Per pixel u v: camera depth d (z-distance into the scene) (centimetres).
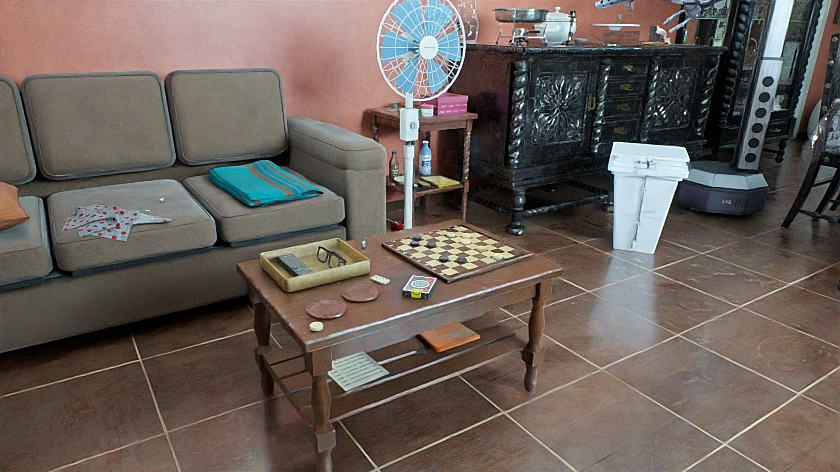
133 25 237.4
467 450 149.8
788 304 233.3
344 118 304.0
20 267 166.9
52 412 160.9
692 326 214.6
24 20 217.1
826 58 578.6
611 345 200.7
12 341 175.4
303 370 157.0
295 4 271.2
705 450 151.3
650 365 189.2
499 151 296.9
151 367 182.8
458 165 327.0
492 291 145.9
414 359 162.9
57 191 225.5
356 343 131.3
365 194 226.2
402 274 152.6
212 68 259.8
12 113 203.9
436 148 343.6
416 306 135.5
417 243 168.6
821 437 156.9
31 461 142.9
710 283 251.3
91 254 176.5
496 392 173.8
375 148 222.9
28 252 167.0
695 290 244.4
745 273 262.4
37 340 179.2
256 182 222.3
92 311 185.6
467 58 304.6
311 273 142.5
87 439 150.9
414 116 246.8
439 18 226.1
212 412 162.4
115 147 222.0
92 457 144.9
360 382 151.8
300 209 211.2
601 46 297.8
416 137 250.8
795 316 223.6
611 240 300.0
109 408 163.1
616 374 184.0
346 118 304.6
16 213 168.6
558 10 328.1
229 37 259.6
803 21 440.6
